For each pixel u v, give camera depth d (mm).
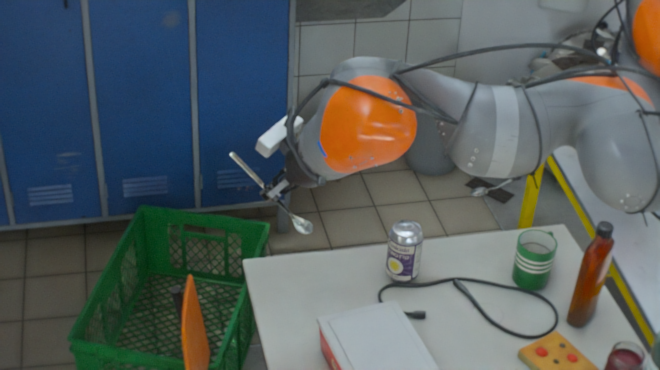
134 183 2893
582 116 1378
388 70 1368
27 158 2757
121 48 2626
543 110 1344
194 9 2609
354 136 1297
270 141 1469
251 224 2762
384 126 1286
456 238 1943
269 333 1691
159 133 2812
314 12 2960
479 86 1357
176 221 2807
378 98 1295
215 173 2938
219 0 2611
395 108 1296
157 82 2714
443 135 1383
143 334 2706
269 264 1851
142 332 2708
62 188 2844
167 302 2821
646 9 1909
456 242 1932
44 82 2629
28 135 2714
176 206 2977
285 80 2805
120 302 2696
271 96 2826
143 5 2567
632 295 1845
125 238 2673
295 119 1420
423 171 3447
